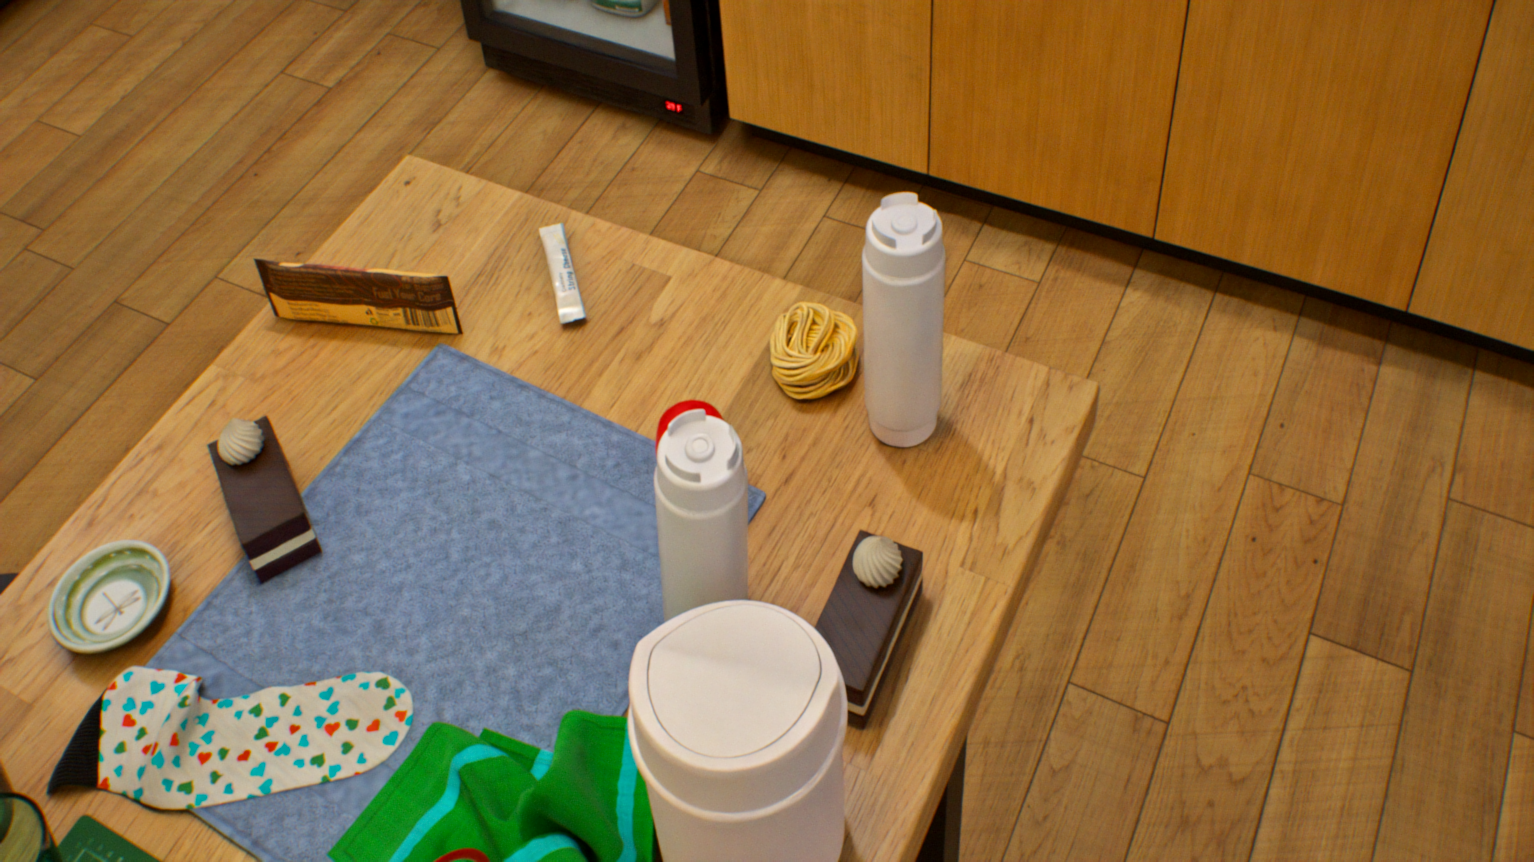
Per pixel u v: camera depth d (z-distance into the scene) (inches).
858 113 108.38
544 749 39.80
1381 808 78.35
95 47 136.20
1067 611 87.86
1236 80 91.85
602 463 46.31
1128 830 78.60
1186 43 91.97
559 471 46.23
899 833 37.61
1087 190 102.59
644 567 43.52
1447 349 99.28
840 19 103.93
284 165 122.06
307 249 114.84
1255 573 88.66
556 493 45.65
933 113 105.00
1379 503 91.36
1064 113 99.59
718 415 44.27
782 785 32.27
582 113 123.80
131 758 40.47
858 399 47.49
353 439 47.78
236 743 40.54
